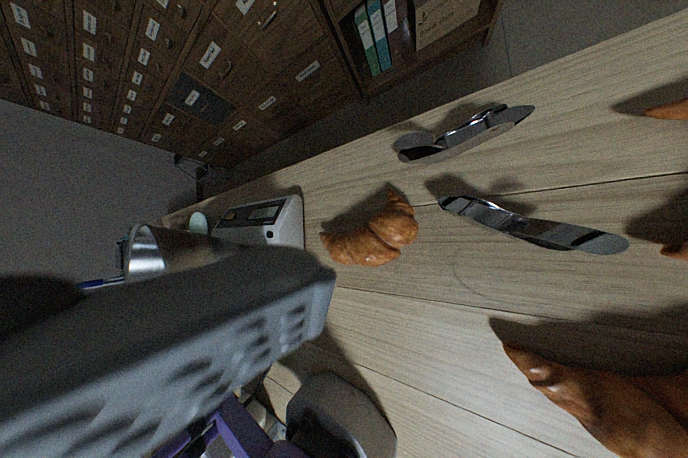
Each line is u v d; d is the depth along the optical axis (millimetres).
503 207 131
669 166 94
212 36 707
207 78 888
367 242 140
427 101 889
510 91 128
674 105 84
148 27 666
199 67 830
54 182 1521
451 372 150
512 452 129
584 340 110
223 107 1086
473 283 141
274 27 688
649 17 540
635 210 100
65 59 763
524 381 125
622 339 102
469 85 792
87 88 907
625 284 102
